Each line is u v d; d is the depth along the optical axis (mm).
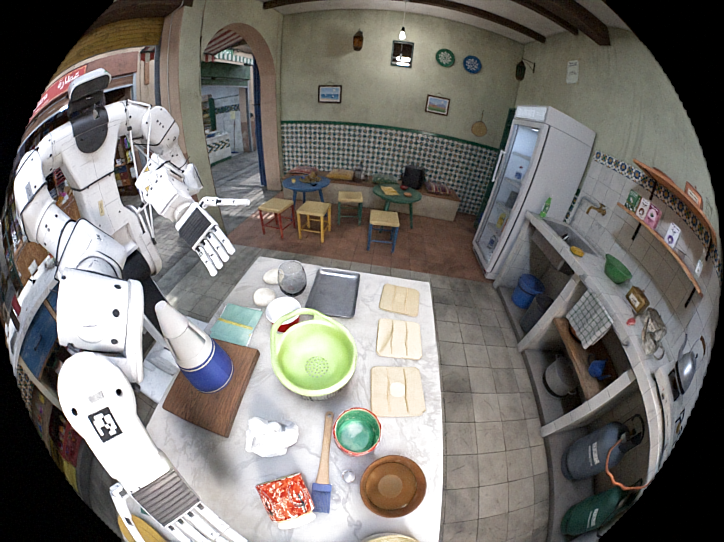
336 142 3204
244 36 1763
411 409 428
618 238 959
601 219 1133
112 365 106
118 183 3428
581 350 964
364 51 2304
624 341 563
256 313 593
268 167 3445
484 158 2976
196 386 364
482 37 1855
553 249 1314
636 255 784
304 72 2565
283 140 3262
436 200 3076
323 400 439
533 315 1468
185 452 287
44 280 391
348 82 2621
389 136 3043
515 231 1771
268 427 289
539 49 1448
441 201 3072
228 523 197
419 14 1826
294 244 2395
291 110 2952
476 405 1160
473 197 3399
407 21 1929
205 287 1759
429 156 3132
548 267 1792
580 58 872
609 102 775
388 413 420
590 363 856
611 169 965
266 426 296
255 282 708
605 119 895
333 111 2915
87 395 72
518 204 1617
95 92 170
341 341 489
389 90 2627
